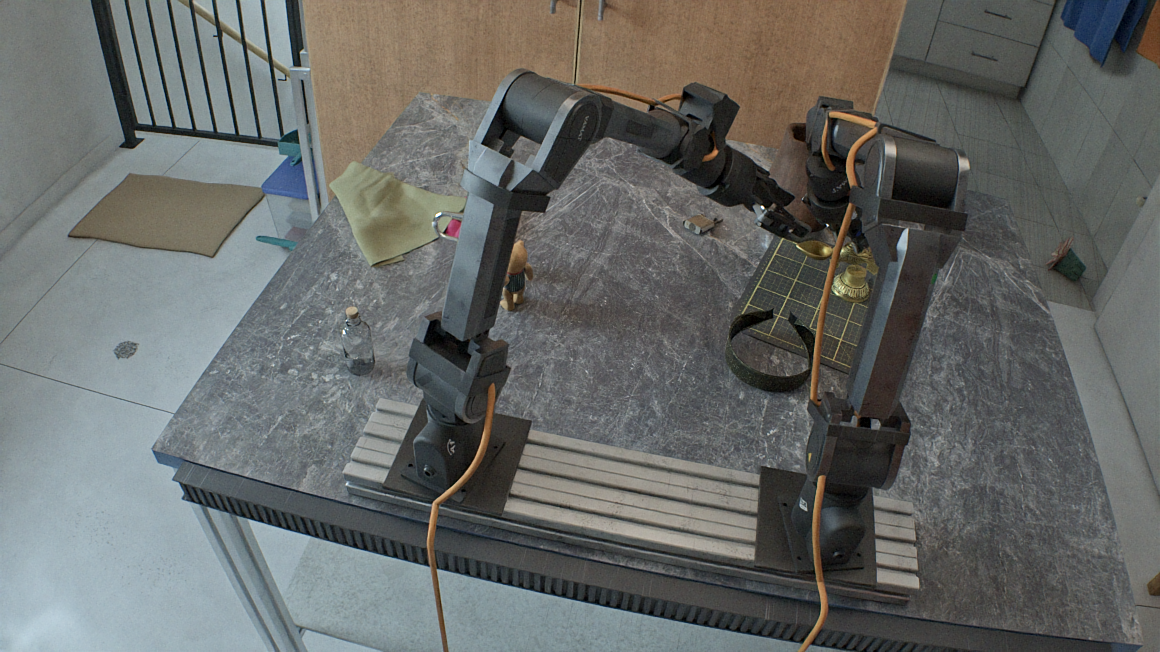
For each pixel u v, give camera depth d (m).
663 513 0.871
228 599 1.607
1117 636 0.809
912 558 0.842
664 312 1.174
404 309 1.141
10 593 1.535
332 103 1.856
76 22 2.487
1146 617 1.677
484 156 0.700
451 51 1.705
